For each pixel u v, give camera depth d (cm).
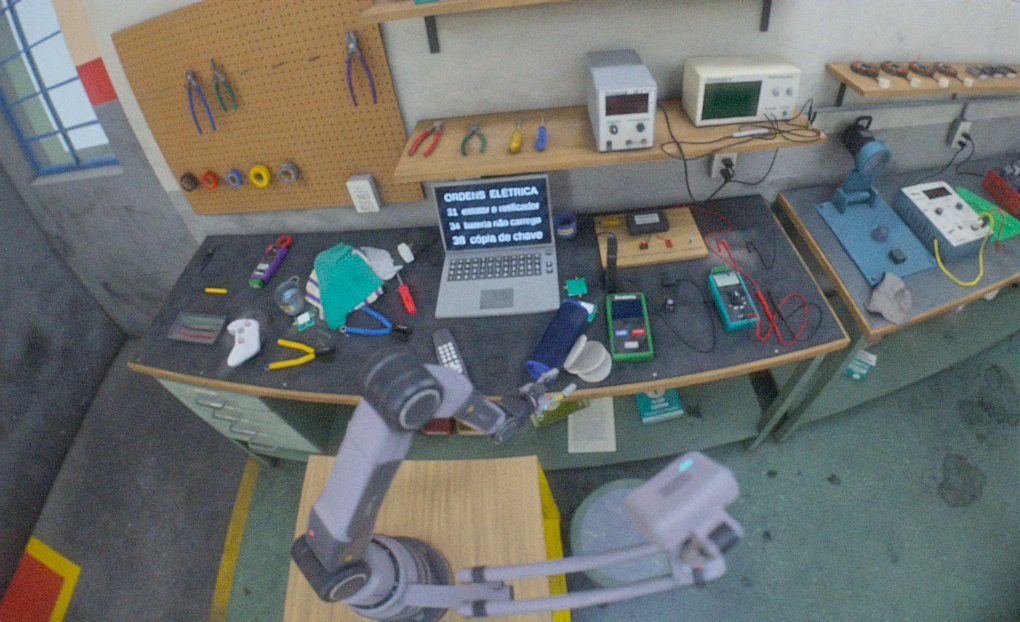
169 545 88.4
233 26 93.2
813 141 97.3
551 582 96.8
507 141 104.1
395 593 44.7
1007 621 50.4
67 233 128.0
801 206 134.6
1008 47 117.2
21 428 79.9
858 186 127.4
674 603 96.0
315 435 111.9
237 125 108.9
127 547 79.0
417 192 127.7
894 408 142.1
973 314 151.9
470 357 96.4
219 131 109.2
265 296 110.3
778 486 126.7
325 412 121.7
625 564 73.6
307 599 51.4
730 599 94.1
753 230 127.4
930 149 140.8
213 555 92.3
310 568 36.5
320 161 118.6
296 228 134.7
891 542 95.6
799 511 116.5
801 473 128.7
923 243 113.4
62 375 117.0
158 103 100.9
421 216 135.5
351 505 38.1
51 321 119.8
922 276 102.8
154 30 88.9
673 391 148.4
